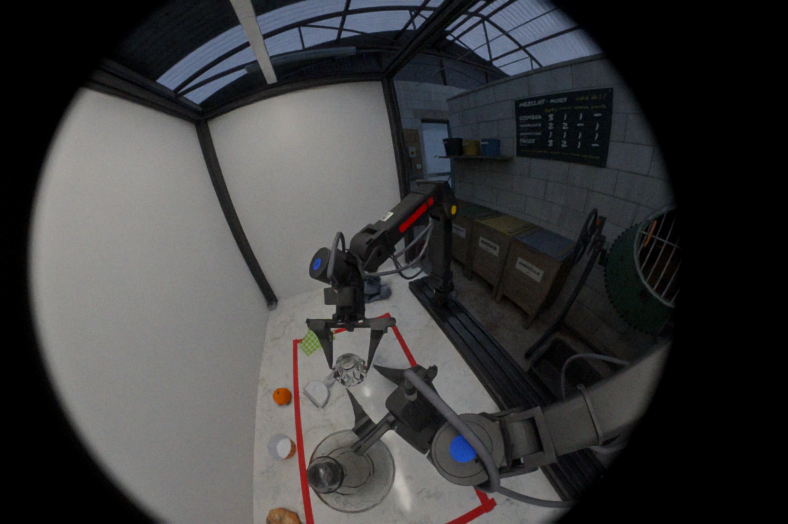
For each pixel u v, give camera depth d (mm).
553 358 791
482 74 2352
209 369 323
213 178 535
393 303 746
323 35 1292
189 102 1210
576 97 441
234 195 625
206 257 456
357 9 900
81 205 93
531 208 1279
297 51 1107
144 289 214
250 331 598
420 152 3048
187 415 199
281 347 640
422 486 203
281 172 637
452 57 1339
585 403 60
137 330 175
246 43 904
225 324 463
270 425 374
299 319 765
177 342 261
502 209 1663
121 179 167
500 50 1518
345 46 1169
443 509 148
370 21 1194
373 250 336
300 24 923
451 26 1338
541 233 1081
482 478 59
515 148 1192
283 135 567
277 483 231
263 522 141
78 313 80
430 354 507
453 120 1788
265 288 820
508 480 149
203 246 450
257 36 194
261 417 395
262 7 586
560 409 77
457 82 2449
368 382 473
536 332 1075
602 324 677
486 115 1309
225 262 565
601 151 464
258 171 609
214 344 380
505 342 1133
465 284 1856
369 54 2003
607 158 446
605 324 649
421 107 2602
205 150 476
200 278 407
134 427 94
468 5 115
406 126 2762
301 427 370
